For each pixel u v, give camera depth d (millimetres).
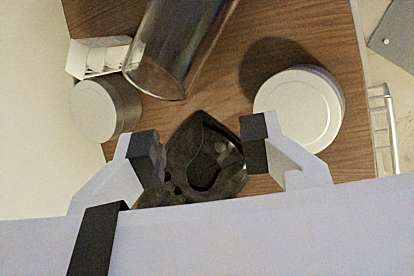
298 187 97
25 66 409
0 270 85
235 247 79
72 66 350
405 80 1086
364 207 79
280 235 78
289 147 111
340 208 80
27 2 416
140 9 400
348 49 314
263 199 88
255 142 119
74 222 94
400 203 77
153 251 82
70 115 426
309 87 288
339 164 350
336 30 314
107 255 78
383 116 1152
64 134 454
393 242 70
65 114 459
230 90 380
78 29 451
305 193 87
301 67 300
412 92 1086
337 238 75
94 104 401
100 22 431
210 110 398
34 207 398
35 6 428
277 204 85
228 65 373
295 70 289
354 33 308
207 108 399
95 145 502
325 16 315
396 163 405
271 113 127
